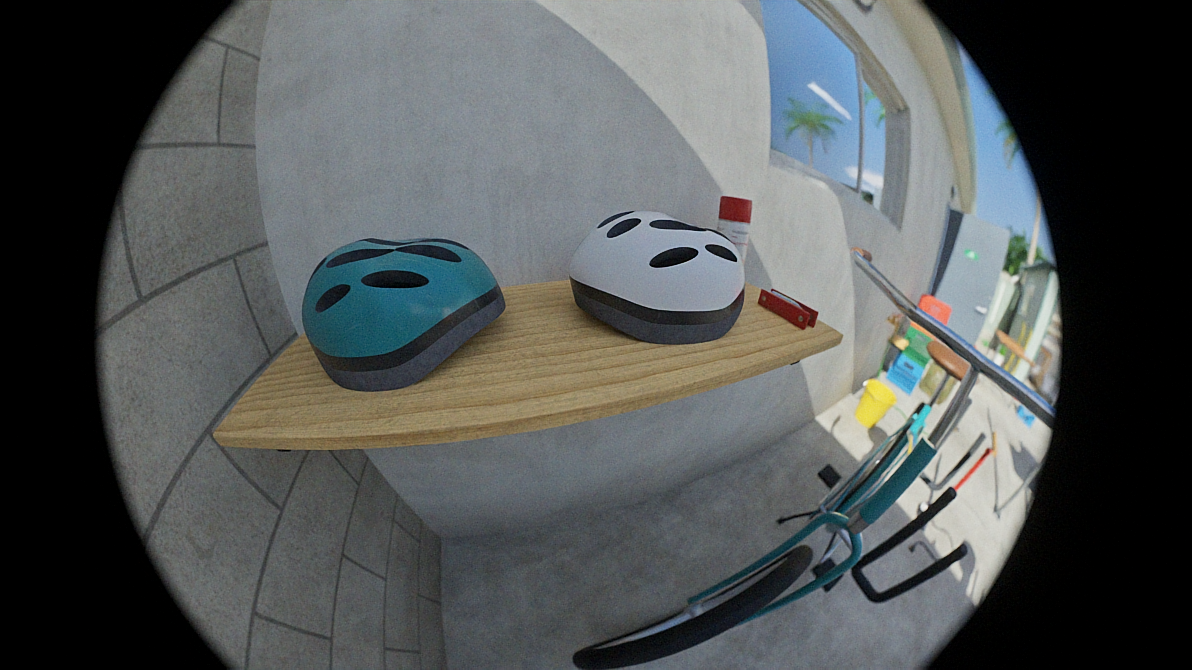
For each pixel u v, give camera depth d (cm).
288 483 27.3
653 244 26.9
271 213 26.8
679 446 90.9
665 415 78.7
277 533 19.8
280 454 27.7
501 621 60.5
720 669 38.4
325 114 23.2
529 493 82.0
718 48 31.8
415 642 37.2
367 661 19.2
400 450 60.1
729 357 27.1
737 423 96.8
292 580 17.4
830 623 37.0
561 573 79.3
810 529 28.5
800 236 60.4
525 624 60.5
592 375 25.1
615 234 29.7
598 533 94.7
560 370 25.8
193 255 11.9
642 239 27.2
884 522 62.2
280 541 19.6
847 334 98.9
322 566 26.0
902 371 154.0
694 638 23.6
